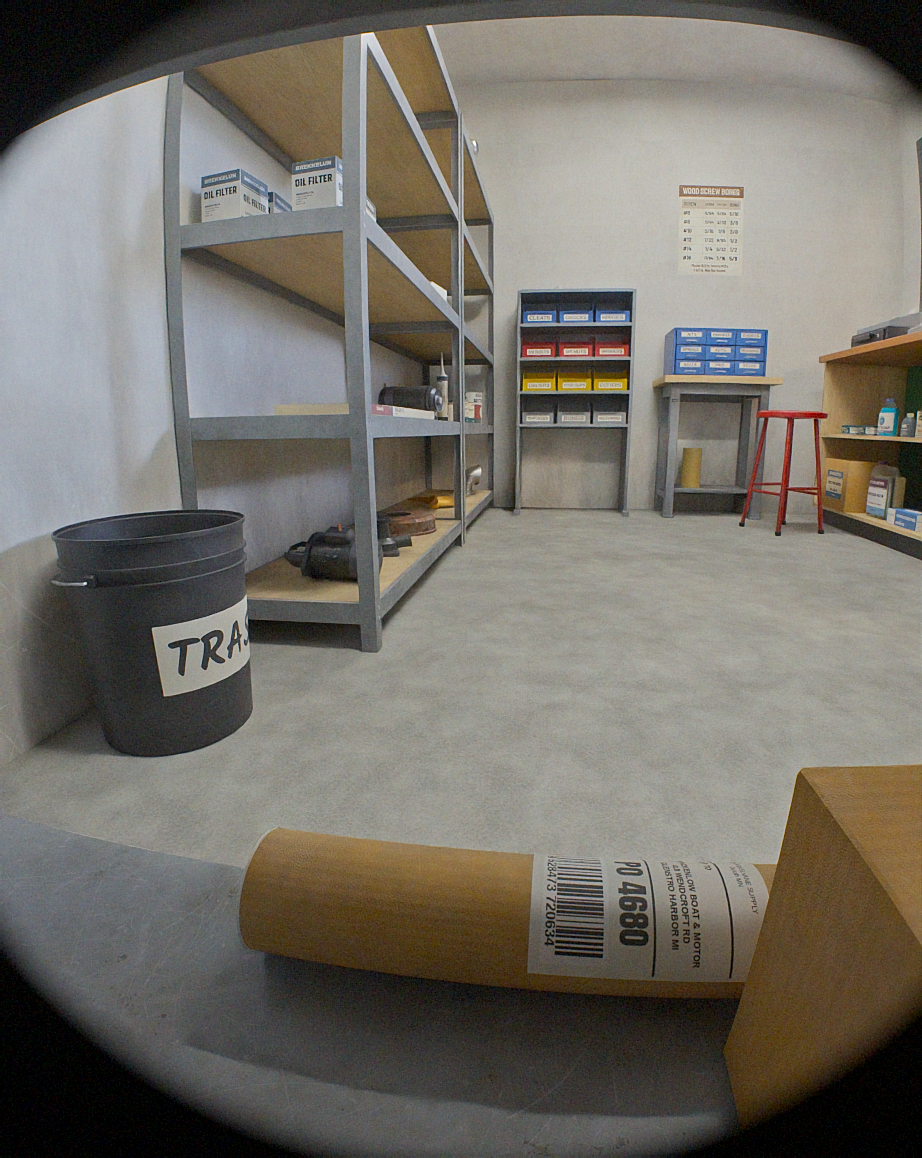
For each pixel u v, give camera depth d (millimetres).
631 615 1532
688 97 3011
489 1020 300
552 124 3144
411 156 1634
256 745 889
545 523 3047
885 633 1368
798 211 3089
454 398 2312
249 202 1170
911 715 953
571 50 2764
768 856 639
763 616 1518
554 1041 286
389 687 1102
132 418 1075
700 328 3039
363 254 1094
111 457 1023
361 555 1224
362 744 900
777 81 2871
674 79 2989
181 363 1173
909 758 820
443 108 2021
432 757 865
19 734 815
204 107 1183
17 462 811
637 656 1254
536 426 3276
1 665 786
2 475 784
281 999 307
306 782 796
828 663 1197
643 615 1532
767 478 3473
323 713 998
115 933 340
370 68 1164
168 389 1181
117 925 348
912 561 2158
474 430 2723
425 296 1665
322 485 2042
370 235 1137
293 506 1816
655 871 321
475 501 3054
